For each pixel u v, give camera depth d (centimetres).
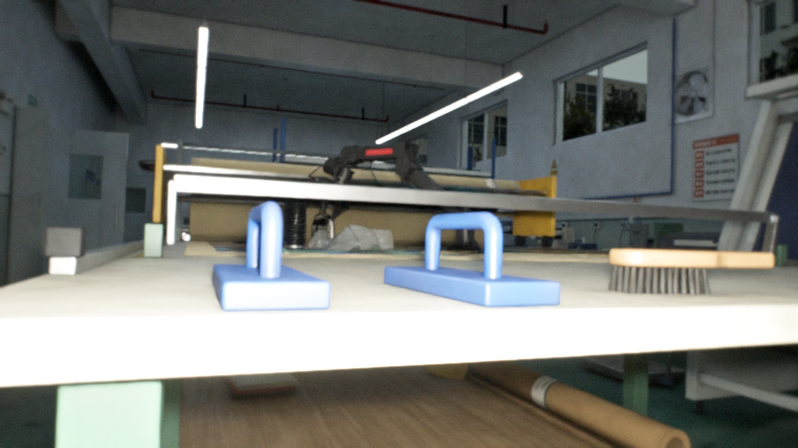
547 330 41.2
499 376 243.6
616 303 47.3
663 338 45.0
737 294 59.7
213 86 1122.7
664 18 606.6
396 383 249.8
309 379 252.0
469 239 186.5
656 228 552.7
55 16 700.9
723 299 53.6
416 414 206.9
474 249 182.5
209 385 236.8
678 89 591.1
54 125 726.2
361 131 1448.6
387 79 875.1
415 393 234.7
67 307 35.0
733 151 521.6
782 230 288.3
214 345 33.1
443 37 809.3
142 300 39.6
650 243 582.7
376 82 1058.5
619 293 56.8
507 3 685.3
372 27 778.8
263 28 790.8
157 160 205.1
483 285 42.0
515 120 885.7
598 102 714.1
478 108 1004.2
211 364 33.0
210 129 1319.4
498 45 835.4
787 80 290.1
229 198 243.3
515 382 231.6
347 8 715.8
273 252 40.1
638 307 44.8
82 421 35.0
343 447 172.4
